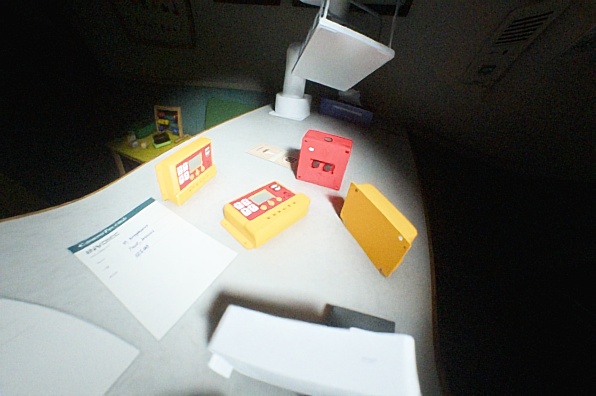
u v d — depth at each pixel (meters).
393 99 0.946
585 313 0.922
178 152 0.325
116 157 1.437
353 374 0.101
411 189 0.484
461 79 0.754
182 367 0.163
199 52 1.156
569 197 0.863
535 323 1.016
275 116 0.756
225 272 0.259
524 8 0.637
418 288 0.270
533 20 0.642
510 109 0.764
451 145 0.922
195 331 0.194
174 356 0.169
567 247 0.984
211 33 1.057
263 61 1.073
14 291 0.198
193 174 0.352
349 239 0.332
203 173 0.379
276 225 0.304
